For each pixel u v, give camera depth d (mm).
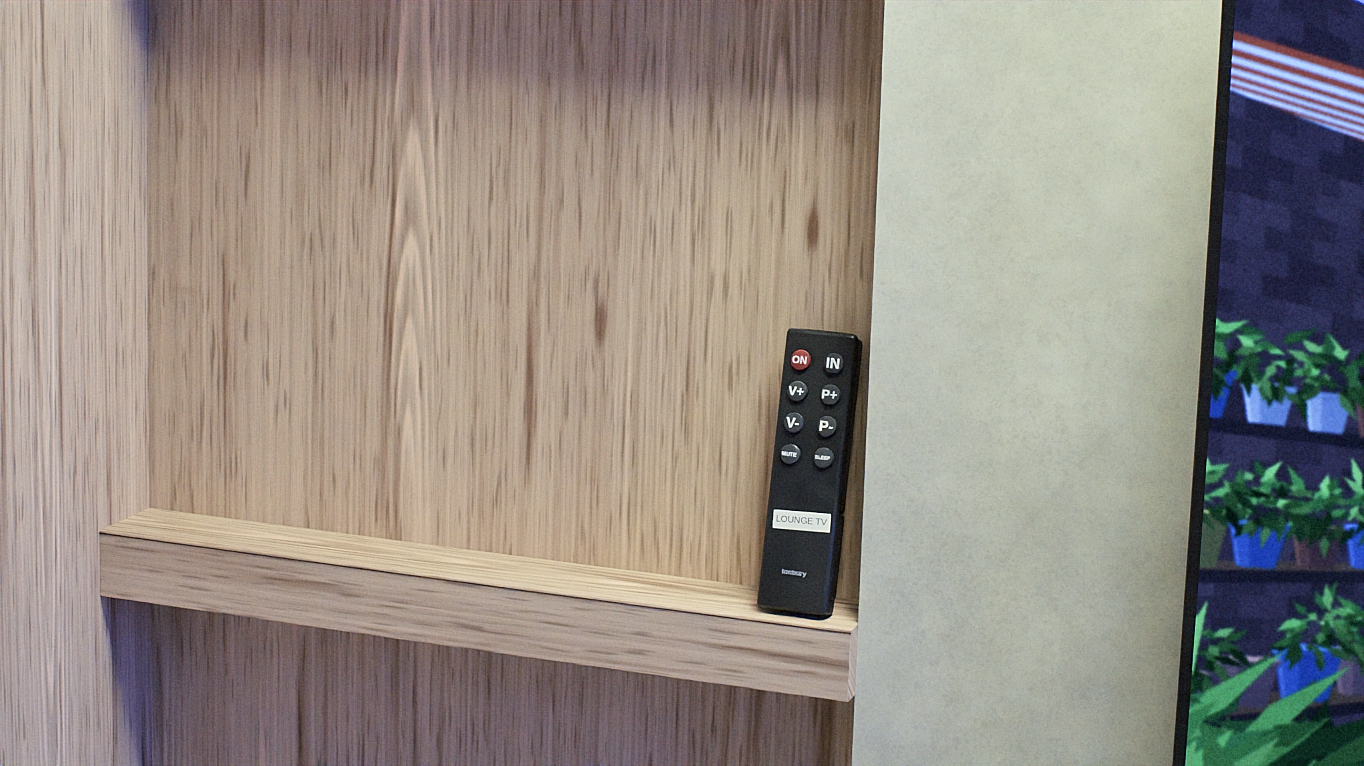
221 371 2052
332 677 2065
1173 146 1753
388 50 1967
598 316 1951
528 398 1978
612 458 1965
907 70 1798
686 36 1897
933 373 1827
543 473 1984
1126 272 1775
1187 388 1775
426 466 2012
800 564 1878
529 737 2022
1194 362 1771
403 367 2004
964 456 1829
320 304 2017
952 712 1861
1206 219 1754
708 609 1893
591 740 2007
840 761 1949
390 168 1982
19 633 1946
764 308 1911
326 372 2024
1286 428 1693
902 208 1815
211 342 2050
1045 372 1803
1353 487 1686
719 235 1913
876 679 1874
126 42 1999
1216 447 1709
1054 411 1805
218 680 2096
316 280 2015
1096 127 1766
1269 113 1665
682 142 1910
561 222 1948
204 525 2049
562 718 2011
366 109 1980
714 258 1917
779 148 1889
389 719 2056
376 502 2029
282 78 1997
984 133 1789
